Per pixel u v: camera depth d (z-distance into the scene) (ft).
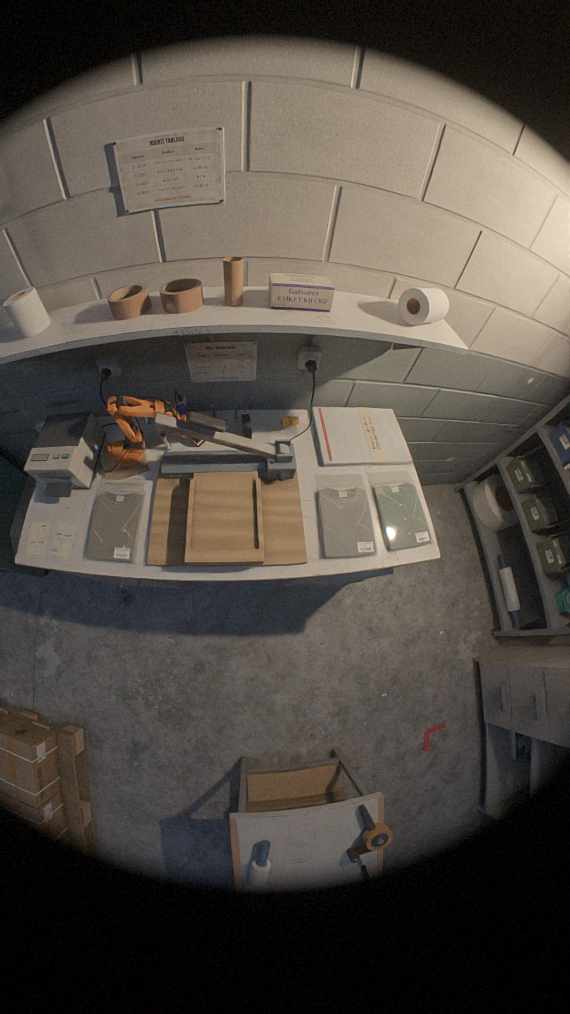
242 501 2.434
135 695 3.501
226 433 2.299
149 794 2.443
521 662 2.676
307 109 0.770
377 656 4.033
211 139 0.926
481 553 5.042
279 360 2.672
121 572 2.211
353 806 1.582
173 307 1.611
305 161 1.080
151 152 0.943
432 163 0.955
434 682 3.662
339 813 1.539
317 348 2.506
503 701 2.605
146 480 2.717
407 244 1.542
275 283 1.552
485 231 1.290
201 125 0.845
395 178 1.108
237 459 2.628
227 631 4.273
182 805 2.392
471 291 1.804
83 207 1.164
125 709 3.330
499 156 0.736
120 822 1.968
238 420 3.146
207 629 4.270
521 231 1.173
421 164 0.977
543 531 3.637
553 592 2.997
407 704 3.485
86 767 2.514
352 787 2.646
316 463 2.907
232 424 3.139
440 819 1.909
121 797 2.308
